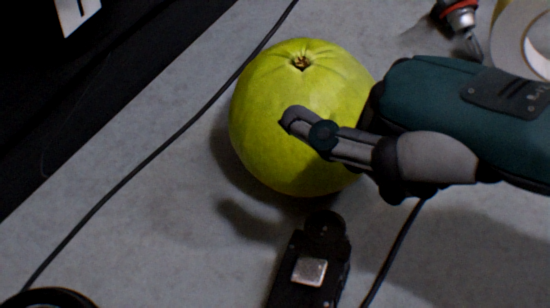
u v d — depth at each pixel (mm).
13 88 667
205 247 682
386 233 676
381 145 521
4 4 631
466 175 501
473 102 499
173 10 774
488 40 783
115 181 727
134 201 713
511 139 482
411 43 789
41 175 725
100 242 693
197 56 802
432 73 522
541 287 638
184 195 713
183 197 711
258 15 826
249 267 668
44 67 683
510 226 670
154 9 754
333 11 821
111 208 711
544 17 794
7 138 681
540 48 773
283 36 808
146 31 757
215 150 737
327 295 624
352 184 705
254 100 661
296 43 676
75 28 690
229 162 728
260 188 710
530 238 662
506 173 488
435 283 647
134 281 670
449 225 675
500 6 686
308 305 621
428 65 529
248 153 667
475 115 496
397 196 554
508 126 485
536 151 477
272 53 678
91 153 746
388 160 516
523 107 485
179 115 763
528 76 714
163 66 792
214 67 792
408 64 534
